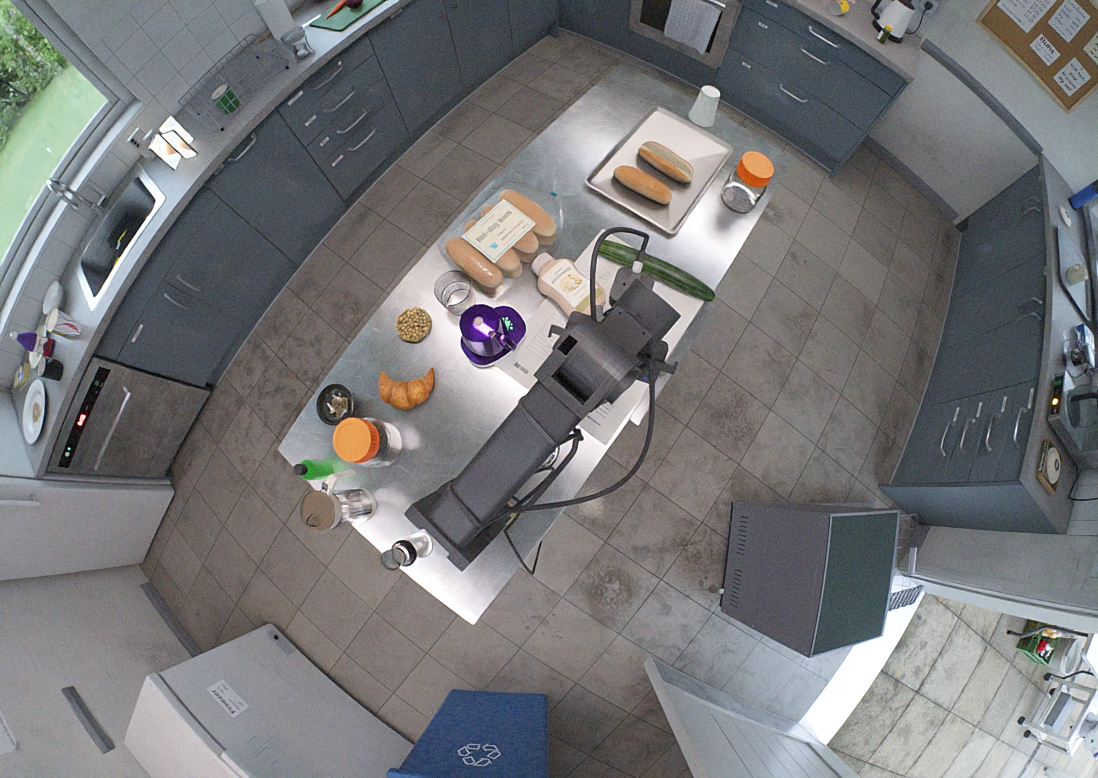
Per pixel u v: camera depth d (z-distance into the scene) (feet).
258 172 4.407
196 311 4.753
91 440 3.717
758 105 6.462
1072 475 2.596
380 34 4.423
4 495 2.259
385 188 6.785
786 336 6.091
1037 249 3.676
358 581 5.461
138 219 3.729
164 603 5.241
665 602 5.346
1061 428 2.574
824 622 3.246
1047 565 2.535
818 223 6.518
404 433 2.946
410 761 3.183
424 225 6.590
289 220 5.434
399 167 6.876
